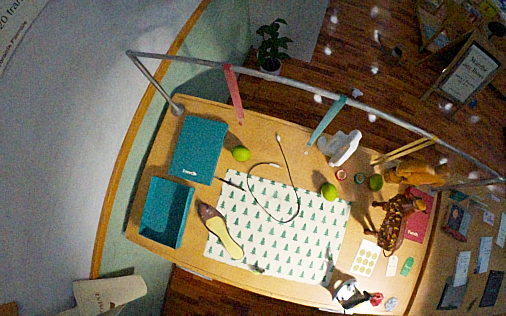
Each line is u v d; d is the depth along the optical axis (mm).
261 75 421
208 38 1014
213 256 733
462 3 1135
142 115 717
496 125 1722
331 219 746
